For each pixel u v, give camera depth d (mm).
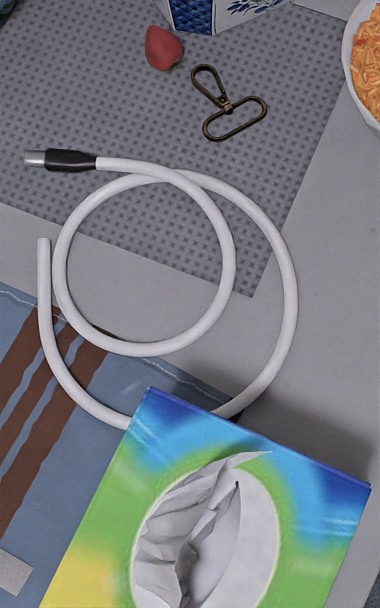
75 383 643
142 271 674
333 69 718
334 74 717
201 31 721
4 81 720
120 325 663
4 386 650
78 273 675
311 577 487
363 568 611
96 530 495
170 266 674
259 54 723
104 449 636
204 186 685
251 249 675
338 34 727
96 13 736
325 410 642
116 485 502
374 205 687
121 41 728
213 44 726
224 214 684
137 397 646
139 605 483
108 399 646
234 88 714
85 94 715
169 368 652
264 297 667
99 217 685
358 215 685
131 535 493
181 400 515
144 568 482
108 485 502
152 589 475
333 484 501
